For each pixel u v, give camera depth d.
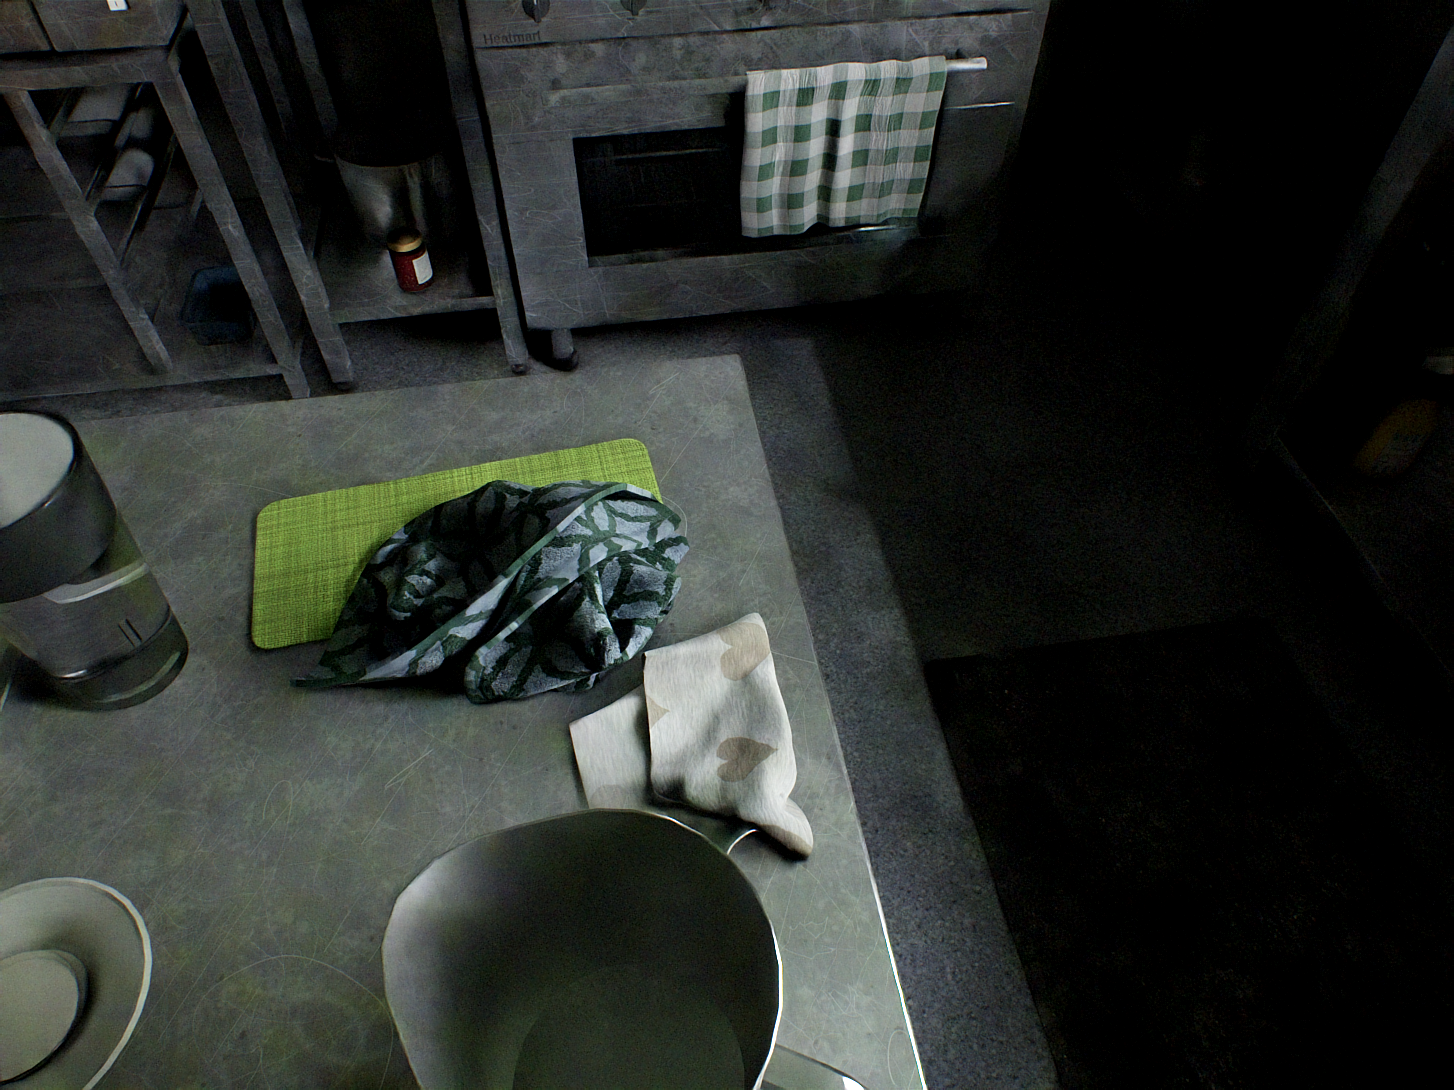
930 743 1.569
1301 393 1.691
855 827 0.525
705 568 0.636
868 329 2.228
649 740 0.555
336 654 0.590
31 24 1.453
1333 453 1.732
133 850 0.519
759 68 1.643
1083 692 1.621
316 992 0.473
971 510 1.882
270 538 0.652
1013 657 1.666
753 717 0.556
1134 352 2.173
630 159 2.299
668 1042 0.456
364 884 0.507
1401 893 1.408
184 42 1.614
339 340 2.012
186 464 0.698
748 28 1.595
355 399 0.740
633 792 0.533
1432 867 1.438
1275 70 2.499
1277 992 1.324
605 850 0.400
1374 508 1.650
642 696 0.563
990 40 1.666
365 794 0.538
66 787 0.541
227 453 0.704
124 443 0.711
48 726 0.566
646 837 0.390
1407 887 1.413
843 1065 0.452
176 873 0.511
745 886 0.364
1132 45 2.446
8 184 1.837
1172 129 2.177
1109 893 1.410
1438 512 1.644
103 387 1.956
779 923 0.493
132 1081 0.450
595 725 0.553
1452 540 1.606
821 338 2.209
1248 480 1.850
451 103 2.303
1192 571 1.786
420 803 0.535
